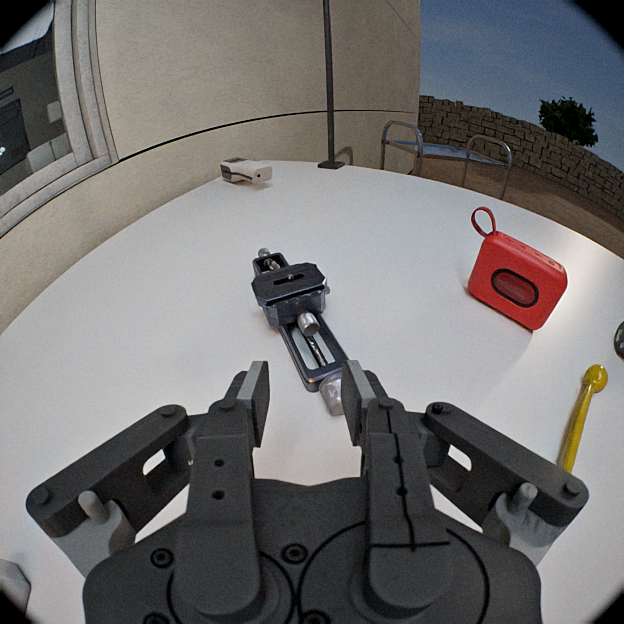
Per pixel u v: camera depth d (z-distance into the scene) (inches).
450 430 2.55
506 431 6.37
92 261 15.41
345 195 19.57
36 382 7.88
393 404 3.06
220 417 2.85
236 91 24.02
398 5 45.47
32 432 6.13
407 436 2.25
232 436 2.27
